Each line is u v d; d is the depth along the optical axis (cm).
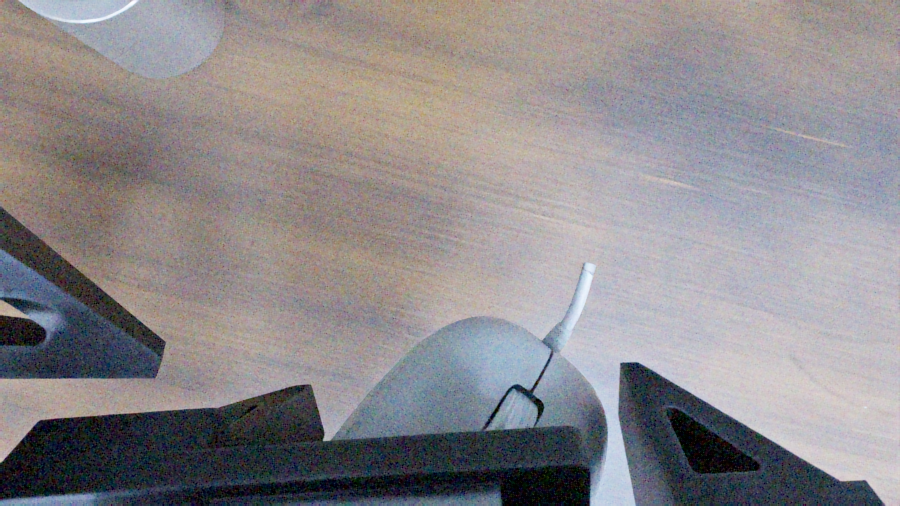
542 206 27.8
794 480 10.1
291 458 8.4
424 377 12.9
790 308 28.2
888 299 28.3
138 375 10.3
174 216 27.3
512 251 27.8
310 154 27.5
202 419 9.3
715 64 28.1
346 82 27.5
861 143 28.3
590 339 27.9
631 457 13.2
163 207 27.2
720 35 28.1
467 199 27.7
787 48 28.2
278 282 27.4
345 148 27.5
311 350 27.4
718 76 28.1
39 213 27.1
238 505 8.1
